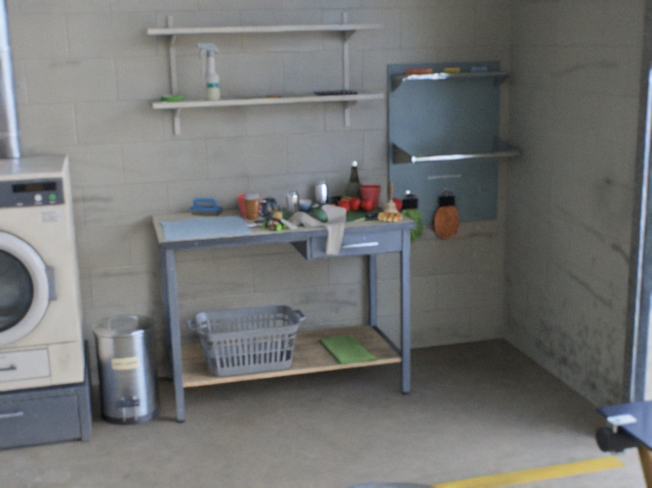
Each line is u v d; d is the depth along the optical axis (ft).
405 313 13.563
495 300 16.102
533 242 14.821
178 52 13.738
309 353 14.091
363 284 15.388
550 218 14.180
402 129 14.863
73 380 12.301
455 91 14.945
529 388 13.994
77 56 13.387
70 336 12.145
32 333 12.007
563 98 13.468
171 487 11.190
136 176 14.007
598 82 12.484
